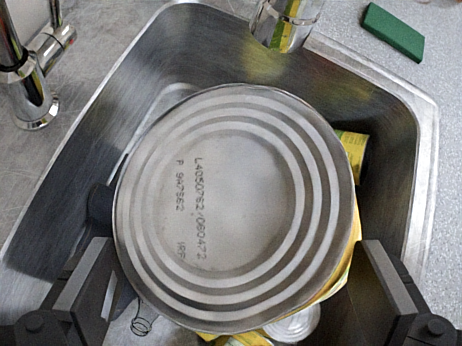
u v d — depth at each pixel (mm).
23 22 321
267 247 91
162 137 115
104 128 396
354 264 112
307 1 114
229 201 99
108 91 363
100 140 399
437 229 378
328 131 95
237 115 107
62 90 330
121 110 425
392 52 473
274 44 135
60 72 336
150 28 396
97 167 423
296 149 97
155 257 103
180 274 98
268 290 88
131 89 428
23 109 279
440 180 406
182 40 477
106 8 380
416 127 430
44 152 303
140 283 102
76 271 92
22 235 290
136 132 516
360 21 481
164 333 426
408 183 401
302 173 94
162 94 551
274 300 87
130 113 463
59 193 342
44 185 303
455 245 376
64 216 375
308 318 376
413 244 359
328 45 438
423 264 352
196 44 485
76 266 94
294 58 451
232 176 101
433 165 406
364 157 470
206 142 107
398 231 379
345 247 83
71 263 101
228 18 429
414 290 90
